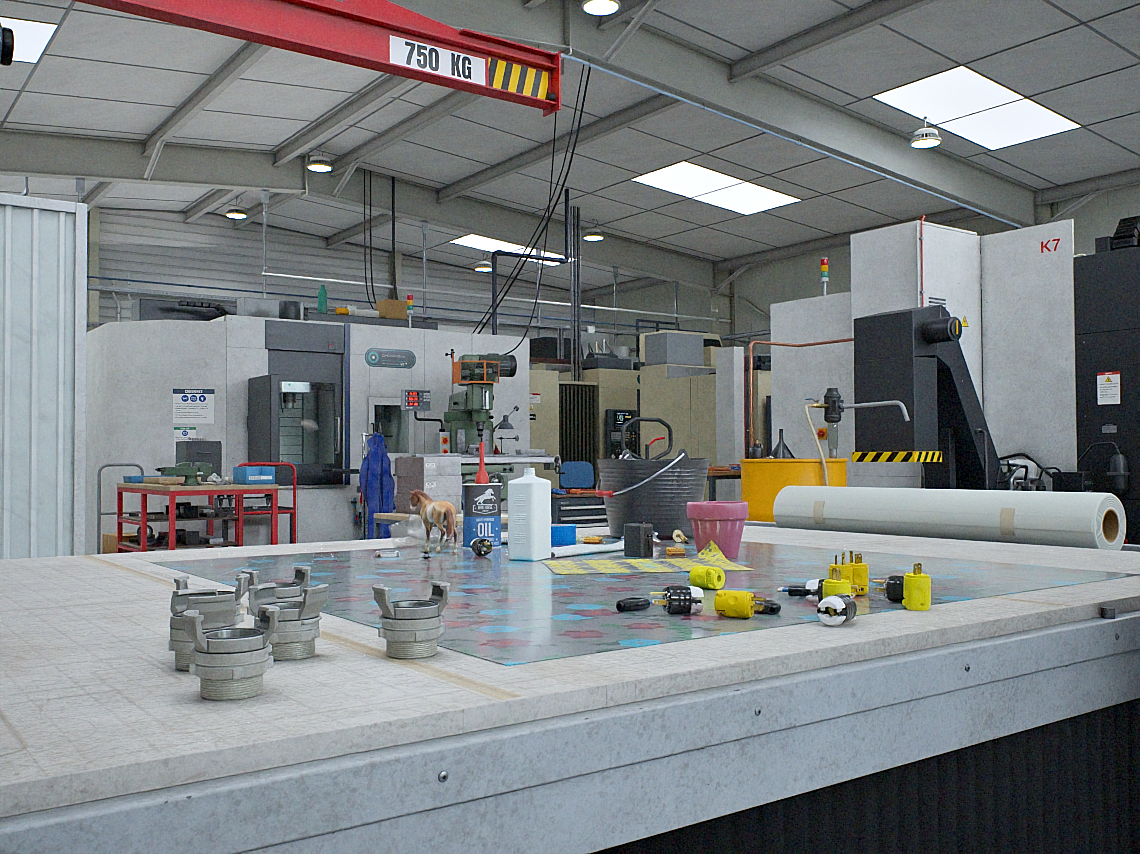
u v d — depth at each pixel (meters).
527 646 1.287
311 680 1.102
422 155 13.870
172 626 1.156
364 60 4.783
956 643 1.439
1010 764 1.523
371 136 13.265
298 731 0.896
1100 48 9.681
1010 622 1.515
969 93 10.857
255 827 0.837
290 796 0.855
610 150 13.221
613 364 15.680
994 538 2.914
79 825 0.762
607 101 11.659
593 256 17.021
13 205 3.806
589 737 1.034
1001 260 7.124
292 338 9.469
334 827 0.876
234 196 16.345
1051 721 1.535
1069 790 1.587
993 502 2.922
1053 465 6.811
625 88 11.272
